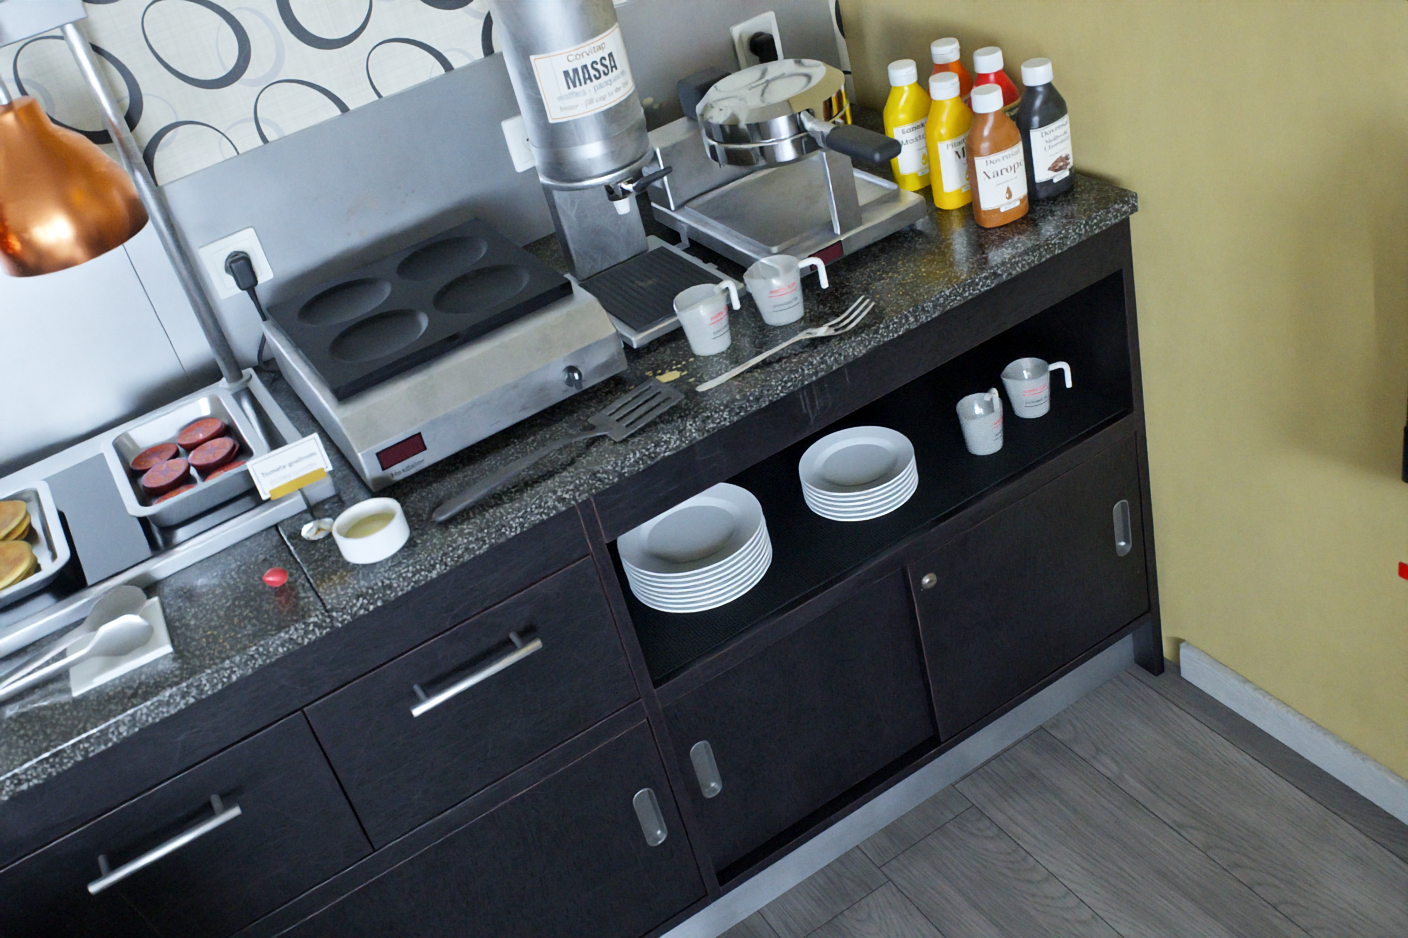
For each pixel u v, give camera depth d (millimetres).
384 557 1594
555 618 1728
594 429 1720
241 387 2019
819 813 2125
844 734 2099
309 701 1601
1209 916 1997
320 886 1702
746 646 1903
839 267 1944
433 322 1809
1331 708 2101
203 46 1937
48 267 1594
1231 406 1995
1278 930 1954
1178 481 2178
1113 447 2127
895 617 2061
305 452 1640
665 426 1700
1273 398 1914
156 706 1488
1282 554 2042
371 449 1680
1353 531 1894
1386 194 1605
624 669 1812
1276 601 2102
